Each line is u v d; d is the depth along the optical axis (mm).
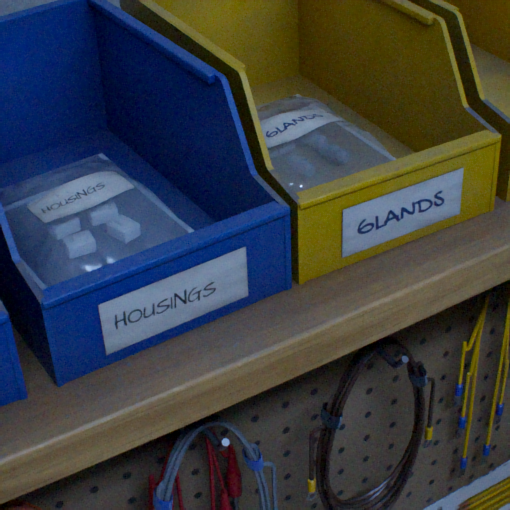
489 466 926
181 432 627
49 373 358
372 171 394
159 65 425
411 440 772
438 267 405
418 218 415
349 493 821
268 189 383
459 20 430
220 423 630
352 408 765
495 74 541
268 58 533
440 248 416
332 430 695
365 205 395
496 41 557
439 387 815
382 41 468
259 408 707
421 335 767
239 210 408
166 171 458
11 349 336
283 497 774
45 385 355
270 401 710
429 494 892
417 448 765
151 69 434
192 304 371
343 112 509
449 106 438
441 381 812
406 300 396
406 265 407
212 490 698
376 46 473
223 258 369
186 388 355
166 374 359
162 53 419
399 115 475
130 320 358
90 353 356
